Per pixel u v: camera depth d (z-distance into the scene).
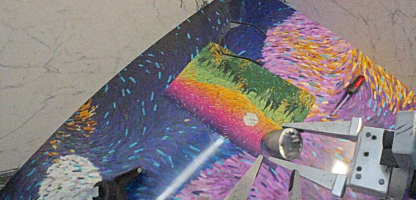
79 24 0.488
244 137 0.574
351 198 0.476
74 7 0.447
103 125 0.628
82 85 0.620
